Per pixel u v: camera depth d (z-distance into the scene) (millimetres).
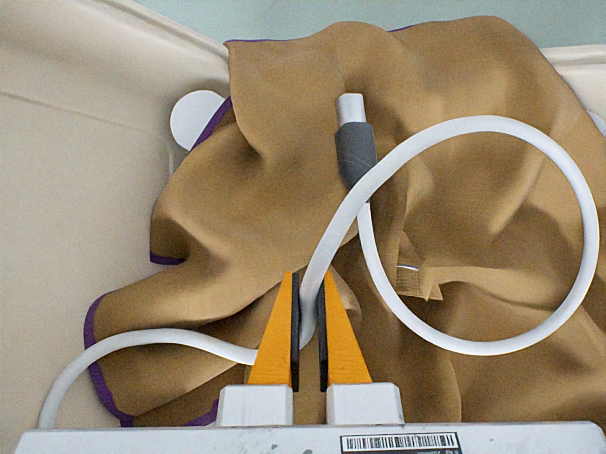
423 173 222
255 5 295
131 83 220
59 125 197
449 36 241
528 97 218
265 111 212
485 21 235
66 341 186
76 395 186
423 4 290
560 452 86
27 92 188
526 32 284
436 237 226
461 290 219
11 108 184
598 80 244
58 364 183
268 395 110
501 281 207
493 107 227
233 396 109
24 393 173
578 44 281
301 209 201
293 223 197
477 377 219
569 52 241
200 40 219
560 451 86
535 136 184
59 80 198
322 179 205
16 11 173
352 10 292
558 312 205
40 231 185
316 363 200
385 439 88
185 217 189
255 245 180
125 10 194
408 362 223
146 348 198
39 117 191
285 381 117
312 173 210
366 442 88
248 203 204
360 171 192
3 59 183
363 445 87
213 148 208
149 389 188
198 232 186
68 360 186
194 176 201
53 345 182
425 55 239
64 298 188
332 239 139
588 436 88
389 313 209
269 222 201
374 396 109
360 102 201
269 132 207
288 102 219
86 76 207
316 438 89
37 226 185
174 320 189
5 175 179
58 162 194
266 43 251
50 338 182
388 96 229
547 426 90
